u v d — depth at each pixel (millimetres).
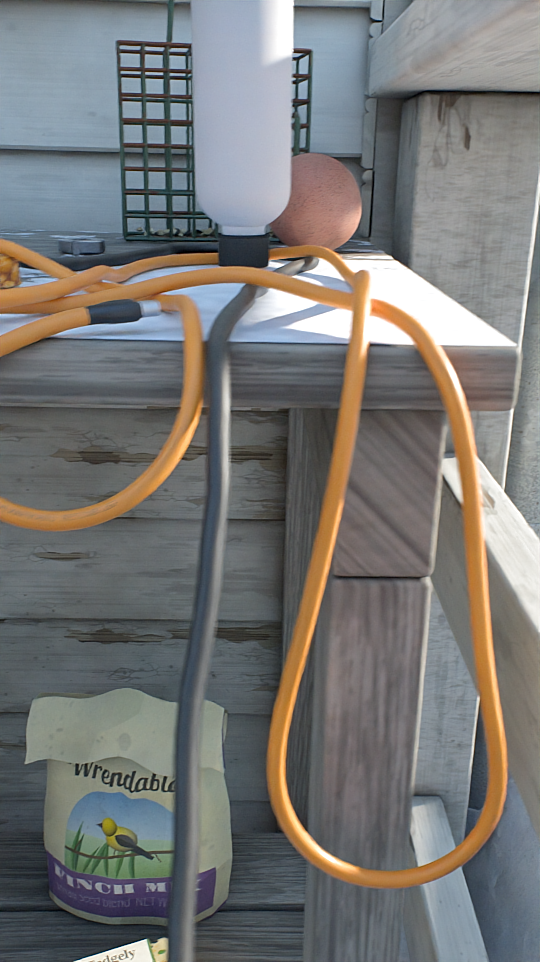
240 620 850
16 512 262
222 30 430
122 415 790
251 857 838
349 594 332
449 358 290
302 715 850
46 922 764
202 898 753
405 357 290
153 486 266
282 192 464
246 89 438
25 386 291
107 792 722
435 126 604
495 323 650
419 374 292
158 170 608
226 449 259
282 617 844
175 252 554
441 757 779
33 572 833
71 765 731
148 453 796
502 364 291
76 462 797
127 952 698
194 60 448
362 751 356
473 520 288
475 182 617
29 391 292
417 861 716
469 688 756
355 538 324
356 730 353
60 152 716
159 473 265
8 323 310
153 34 686
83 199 722
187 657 243
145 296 341
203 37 437
